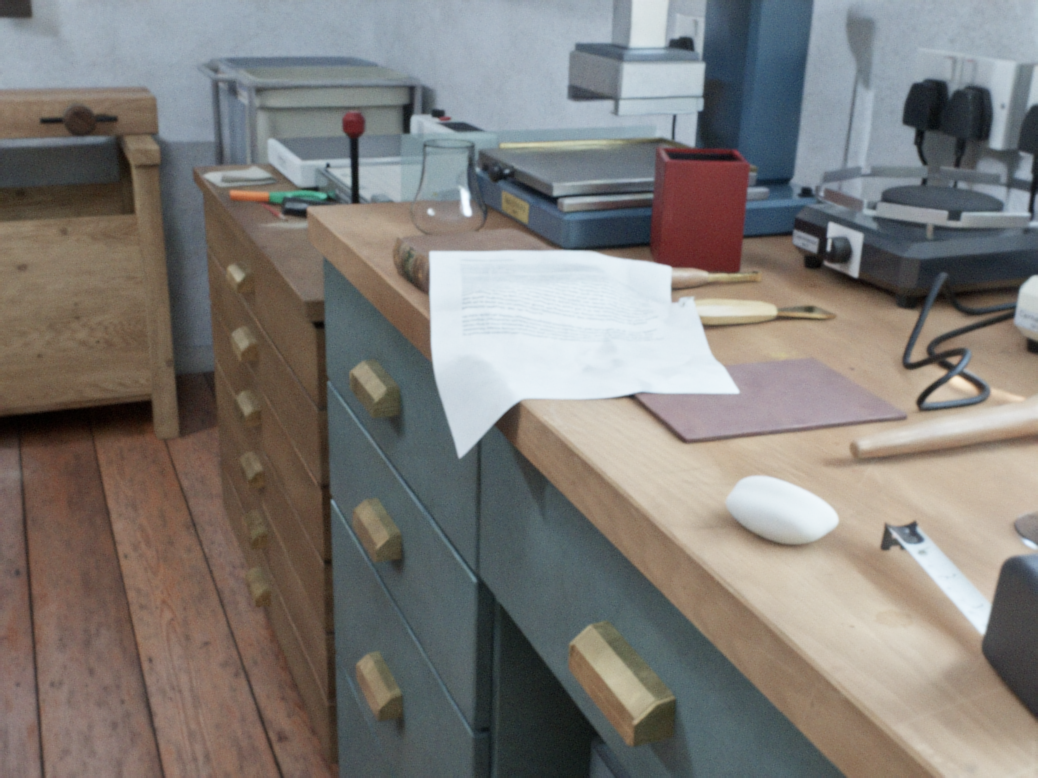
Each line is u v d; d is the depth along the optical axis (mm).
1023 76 1198
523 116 2419
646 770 744
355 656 1472
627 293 1000
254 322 1871
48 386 2861
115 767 1837
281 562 1890
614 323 965
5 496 2683
